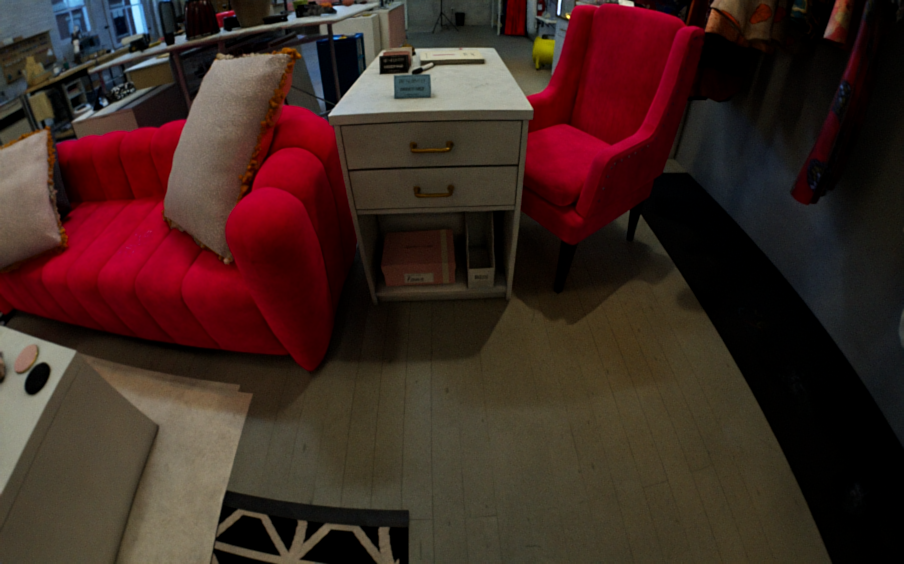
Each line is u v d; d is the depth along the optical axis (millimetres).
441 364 1108
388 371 1074
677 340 1171
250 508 650
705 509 676
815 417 818
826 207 1166
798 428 804
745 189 1707
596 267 1499
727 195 1863
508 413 972
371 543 639
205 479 681
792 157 1357
